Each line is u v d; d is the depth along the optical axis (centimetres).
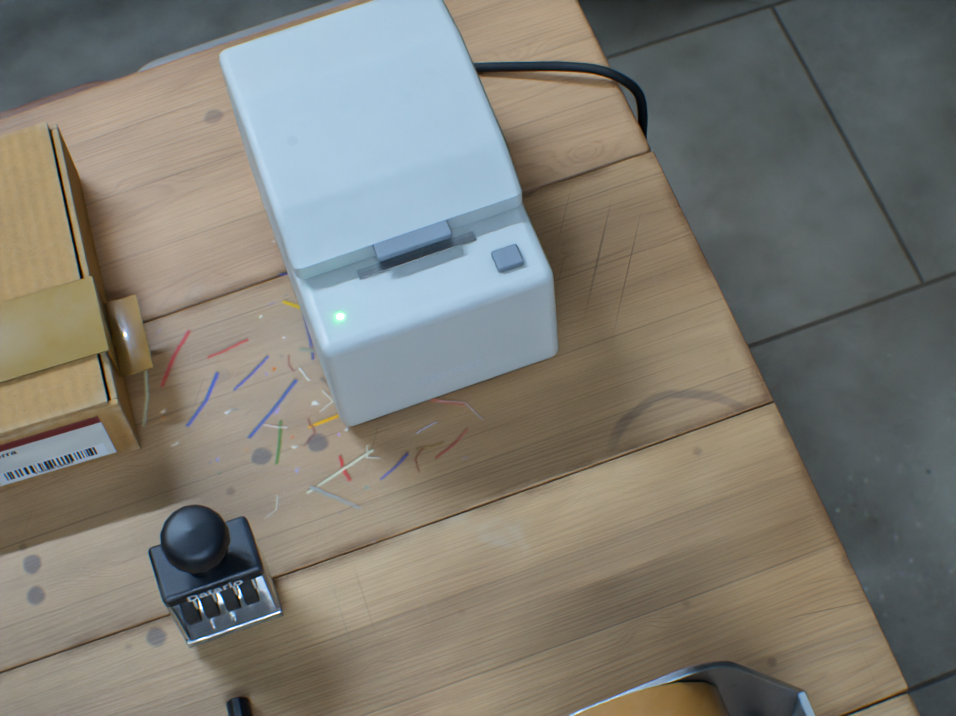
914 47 221.0
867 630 99.8
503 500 104.7
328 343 99.5
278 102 102.6
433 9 105.4
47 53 229.0
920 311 204.9
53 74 227.4
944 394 200.2
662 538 103.0
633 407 106.7
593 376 107.8
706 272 110.4
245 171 115.7
